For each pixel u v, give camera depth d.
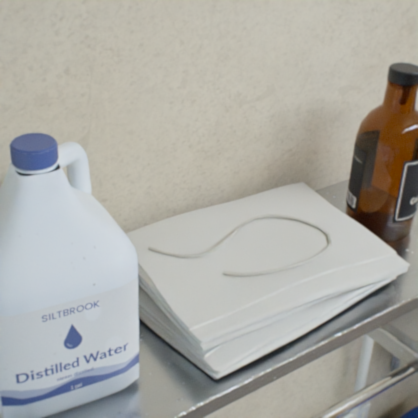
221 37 0.899
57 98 0.802
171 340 0.805
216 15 0.880
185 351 0.791
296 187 1.018
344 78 1.064
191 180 0.972
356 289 0.875
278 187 1.015
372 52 1.076
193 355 0.781
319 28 0.991
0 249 0.640
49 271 0.640
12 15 0.732
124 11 0.805
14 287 0.627
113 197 0.907
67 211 0.661
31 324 0.644
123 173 0.900
